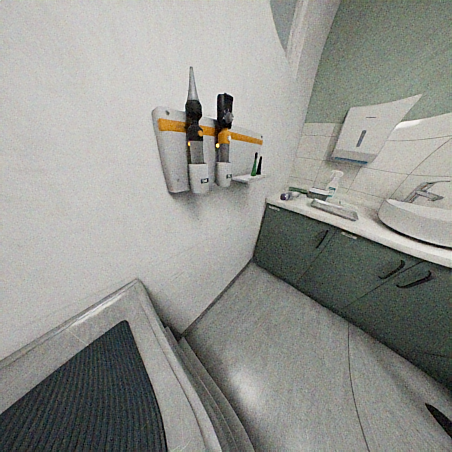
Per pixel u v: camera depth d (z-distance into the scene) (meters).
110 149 0.175
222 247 0.655
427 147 0.535
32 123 0.111
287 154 0.870
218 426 0.134
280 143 0.689
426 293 0.441
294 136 0.838
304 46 0.456
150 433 0.120
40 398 0.138
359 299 0.665
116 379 0.150
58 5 0.104
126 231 0.251
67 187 0.152
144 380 0.153
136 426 0.122
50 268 0.166
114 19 0.122
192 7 0.163
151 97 0.183
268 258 1.129
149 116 0.195
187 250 0.440
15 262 0.137
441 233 0.381
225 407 0.441
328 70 0.653
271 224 0.948
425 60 0.481
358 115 0.596
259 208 0.858
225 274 0.881
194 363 0.575
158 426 0.123
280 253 1.003
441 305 0.429
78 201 0.169
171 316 0.541
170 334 0.465
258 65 0.317
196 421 0.128
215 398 0.463
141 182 0.236
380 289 0.561
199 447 0.117
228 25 0.210
